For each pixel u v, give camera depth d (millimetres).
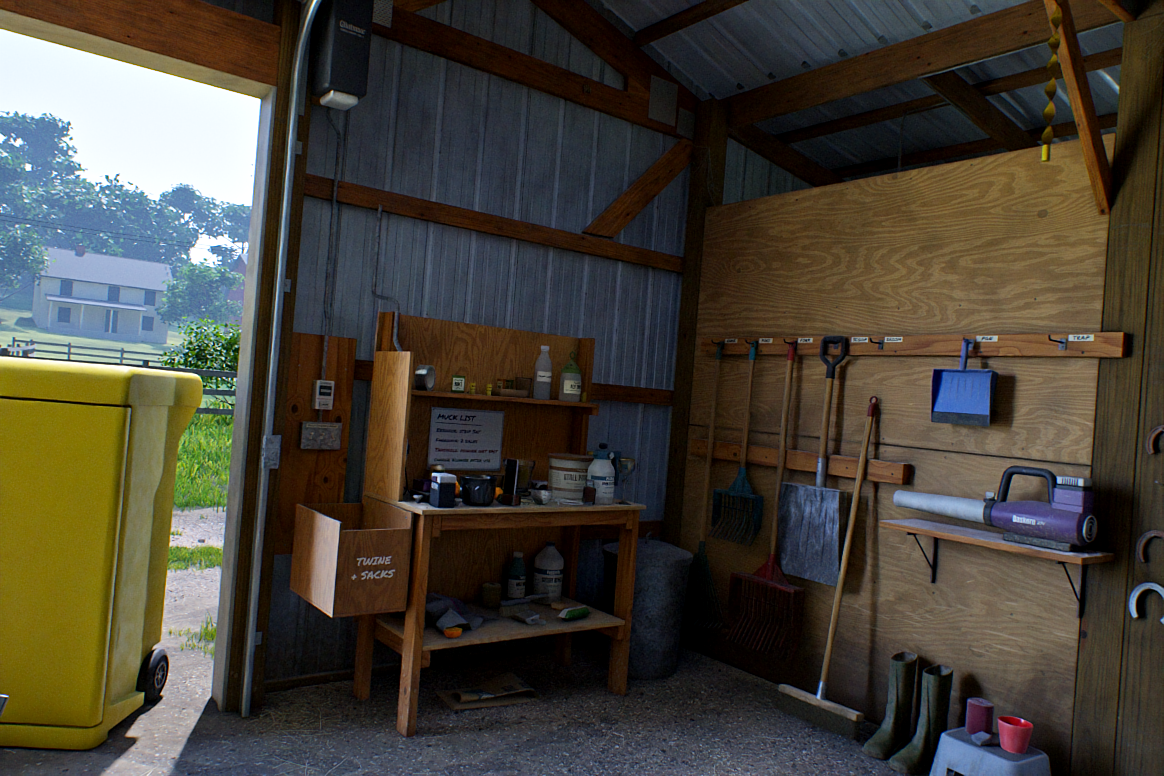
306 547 3264
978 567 3377
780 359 4245
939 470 3535
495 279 4147
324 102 3340
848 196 3989
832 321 4013
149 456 3144
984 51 3652
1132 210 3024
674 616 4100
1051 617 3147
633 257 4623
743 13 4209
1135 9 3055
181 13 3090
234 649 3292
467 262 4050
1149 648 2890
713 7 4116
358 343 3739
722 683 4098
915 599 3581
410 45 3811
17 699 2839
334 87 3253
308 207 3578
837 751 3371
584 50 4419
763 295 4361
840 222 4015
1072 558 2852
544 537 4150
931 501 3371
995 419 3365
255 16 3423
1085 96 2927
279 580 3567
